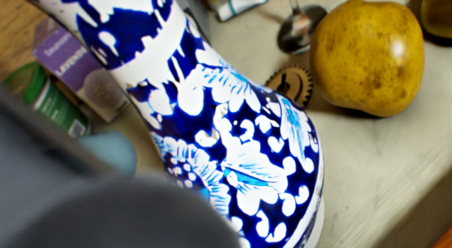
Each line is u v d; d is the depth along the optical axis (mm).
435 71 259
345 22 210
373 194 228
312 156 182
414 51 206
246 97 158
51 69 356
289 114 183
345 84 223
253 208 158
